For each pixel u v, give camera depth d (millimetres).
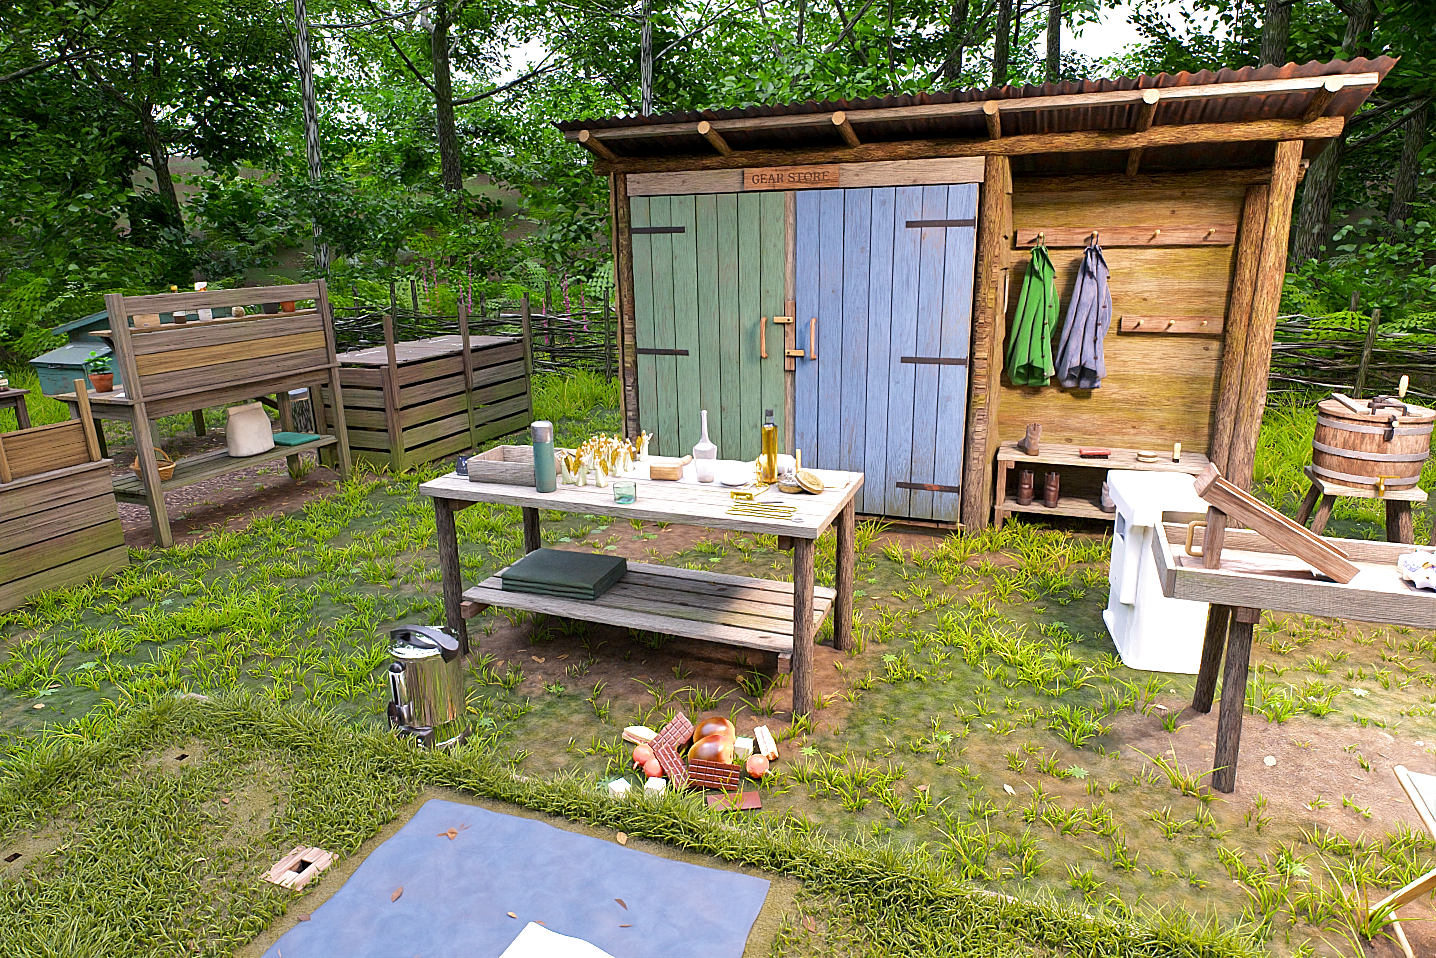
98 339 6549
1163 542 2714
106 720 3095
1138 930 1597
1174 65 18776
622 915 1684
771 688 3221
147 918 1701
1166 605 3216
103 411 4764
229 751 2253
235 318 5235
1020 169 4765
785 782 2652
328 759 2210
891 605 3916
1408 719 2936
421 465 6534
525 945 1618
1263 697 3089
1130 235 4570
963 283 4314
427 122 29525
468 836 1921
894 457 4680
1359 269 7423
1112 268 4689
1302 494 5327
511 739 2926
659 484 3266
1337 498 5308
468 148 29493
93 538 4352
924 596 3979
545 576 3465
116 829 1942
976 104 3917
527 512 3911
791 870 1800
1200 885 2206
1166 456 4673
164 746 2293
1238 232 4432
